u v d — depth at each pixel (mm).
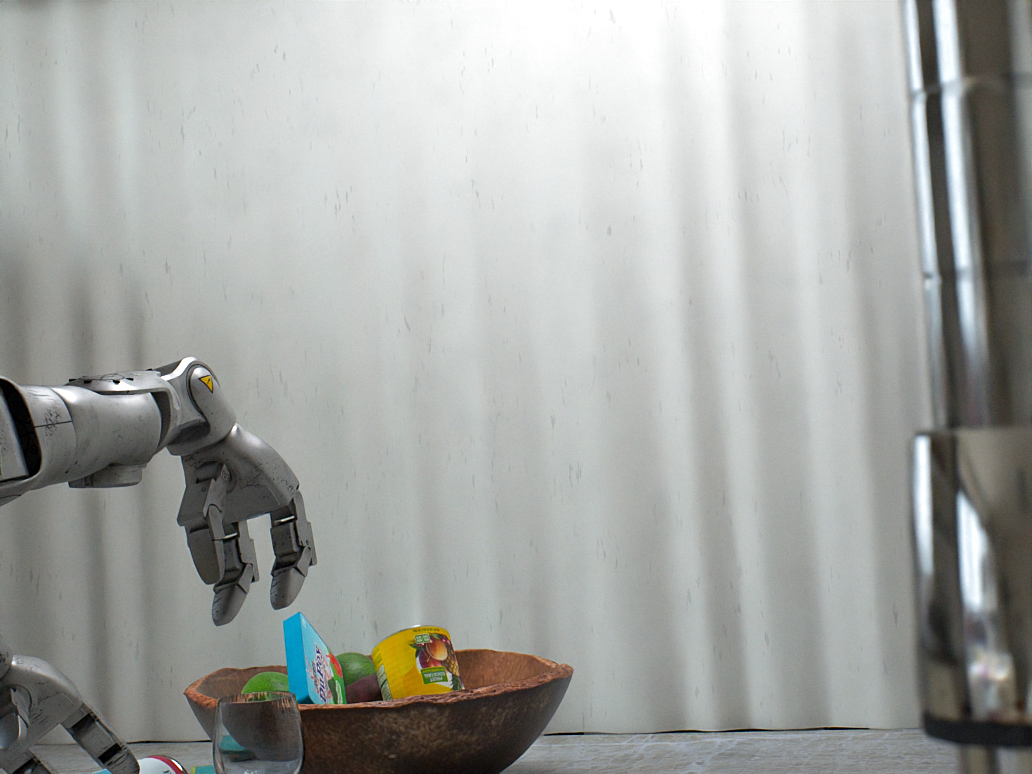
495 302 2271
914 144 269
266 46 2376
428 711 1705
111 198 2427
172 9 2418
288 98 2366
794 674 2146
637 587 2197
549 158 2265
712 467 2190
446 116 2303
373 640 2276
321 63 2349
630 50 2251
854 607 2129
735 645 2174
